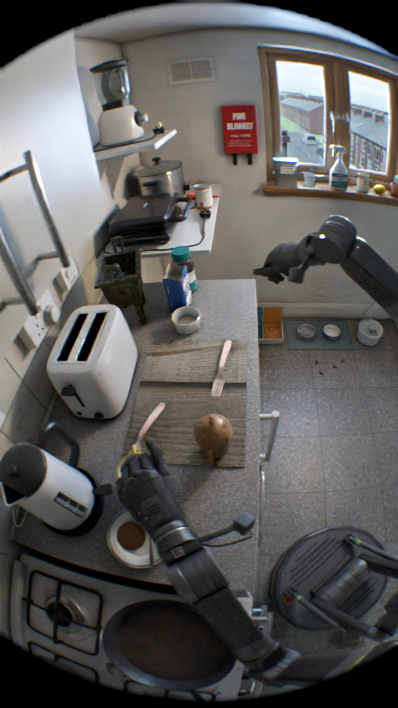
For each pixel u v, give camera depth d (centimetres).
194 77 110.5
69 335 75.1
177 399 81.1
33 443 51.2
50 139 33.0
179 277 100.8
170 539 37.4
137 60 100.8
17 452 49.3
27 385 72.8
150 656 37.6
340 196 153.6
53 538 57.1
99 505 61.1
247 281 113.0
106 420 78.9
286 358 203.4
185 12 50.8
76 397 70.4
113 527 58.0
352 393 179.2
